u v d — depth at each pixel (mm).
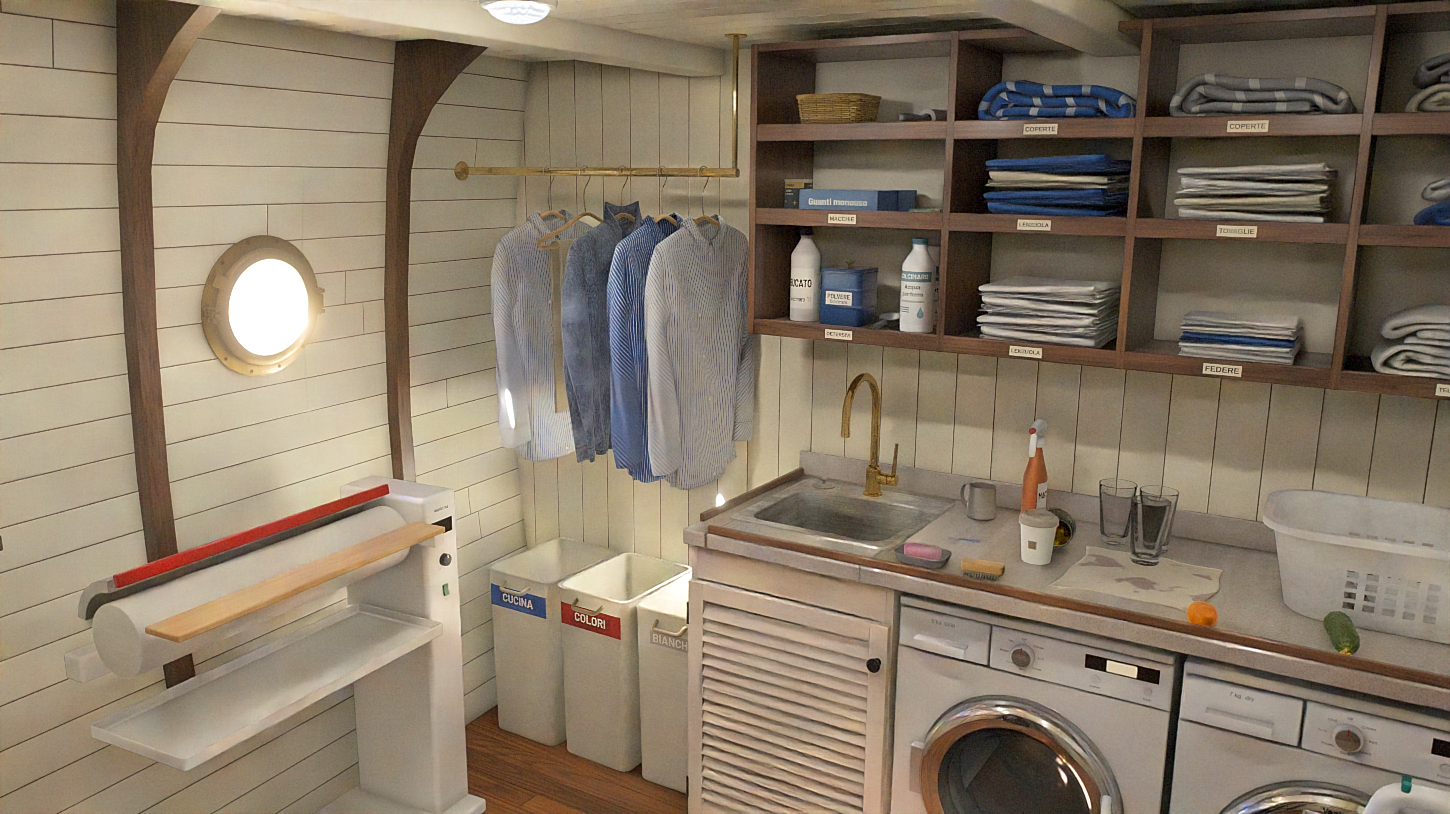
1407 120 2052
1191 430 2666
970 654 2434
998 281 2667
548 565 3732
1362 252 2403
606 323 3086
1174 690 2246
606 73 3399
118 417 2516
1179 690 2314
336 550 2609
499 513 3804
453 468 3583
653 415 2882
